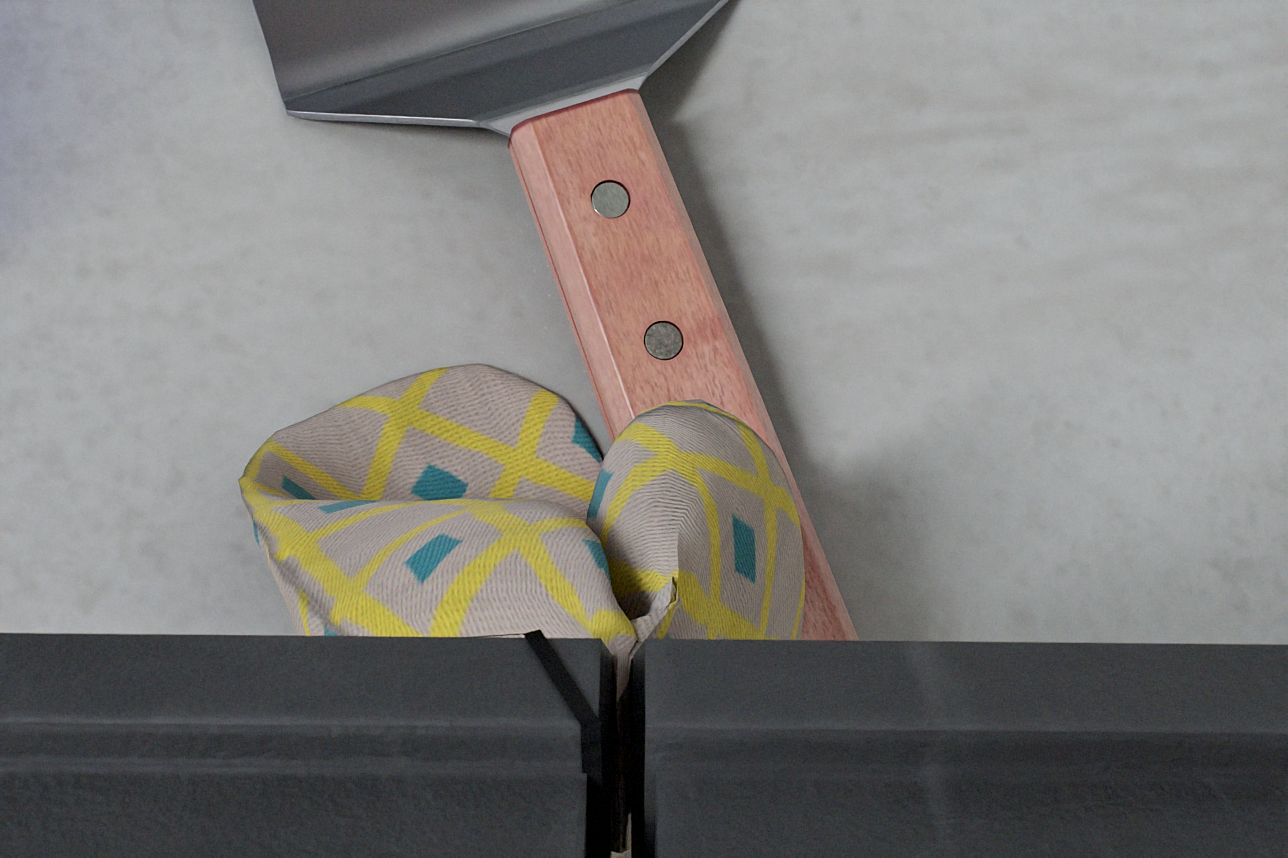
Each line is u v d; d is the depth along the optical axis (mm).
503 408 262
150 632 250
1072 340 279
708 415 193
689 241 256
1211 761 65
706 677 67
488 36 278
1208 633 270
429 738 65
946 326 277
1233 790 65
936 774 65
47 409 256
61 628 249
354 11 273
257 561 255
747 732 64
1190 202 287
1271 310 284
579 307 254
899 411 272
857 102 284
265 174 269
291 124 272
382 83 273
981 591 267
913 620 264
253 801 64
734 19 285
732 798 64
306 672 67
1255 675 67
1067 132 288
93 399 258
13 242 262
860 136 283
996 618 266
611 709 143
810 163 281
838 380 272
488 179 273
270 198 268
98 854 62
